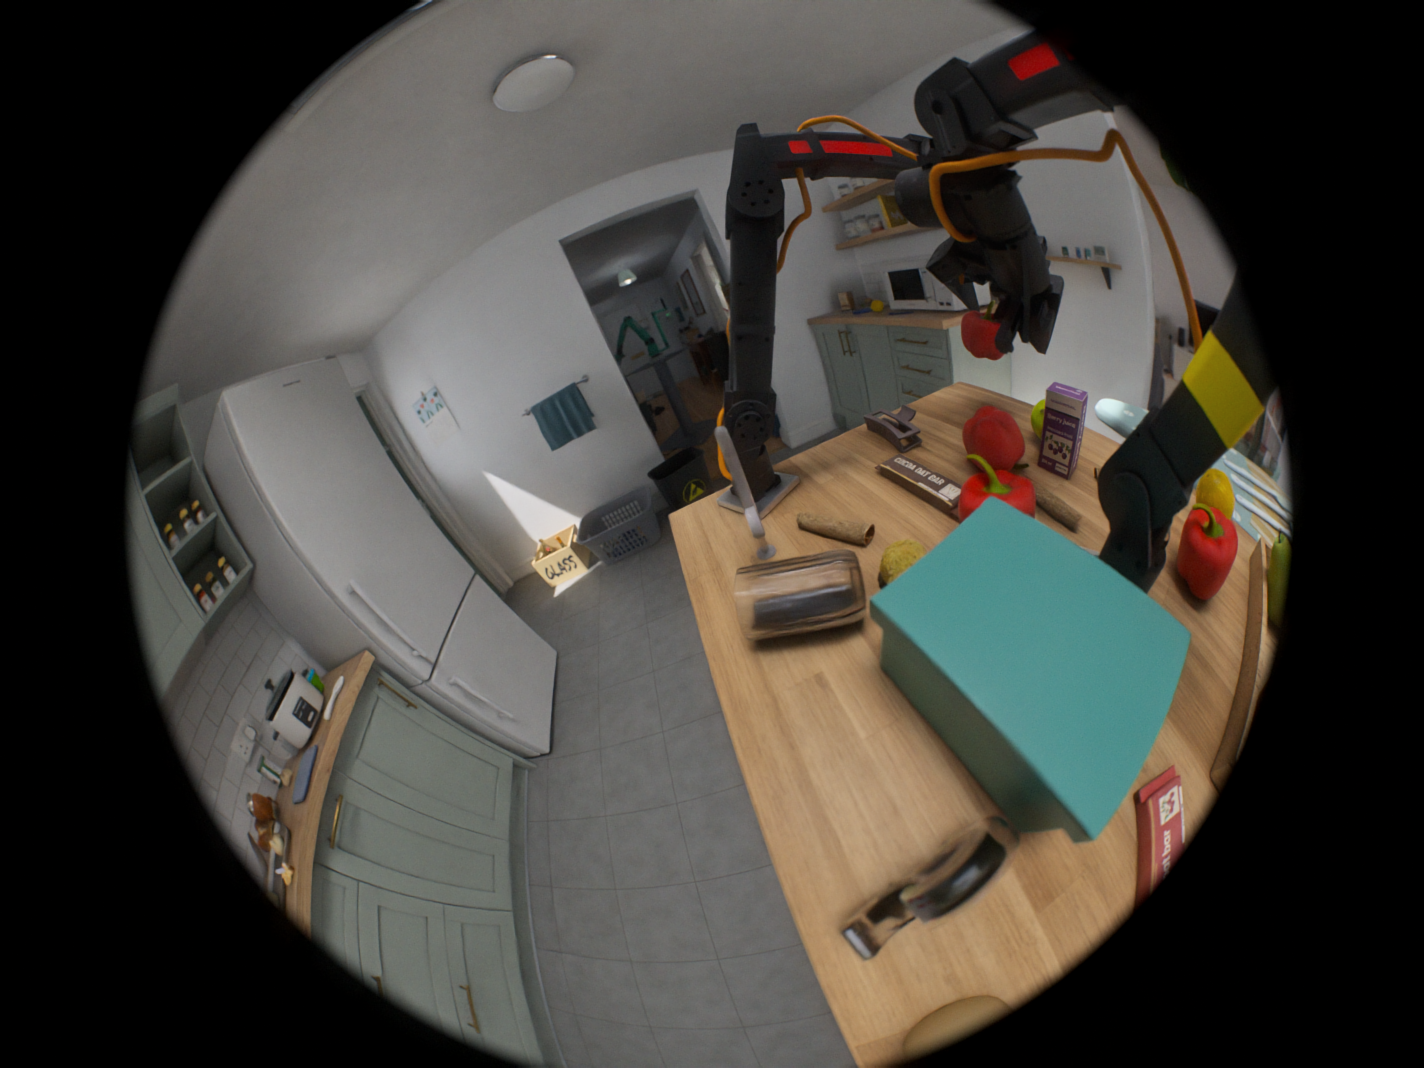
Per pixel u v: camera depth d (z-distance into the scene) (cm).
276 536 36.8
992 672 10.6
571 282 157.9
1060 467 24.1
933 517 30.3
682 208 223.6
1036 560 13.2
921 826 10.9
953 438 39.0
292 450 42.5
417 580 87.3
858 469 42.4
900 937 5.0
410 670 69.4
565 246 205.0
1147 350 33.6
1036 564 13.0
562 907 49.8
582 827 79.5
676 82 53.3
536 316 162.5
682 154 122.5
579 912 48.5
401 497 91.9
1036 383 103.7
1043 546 13.5
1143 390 42.9
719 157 130.6
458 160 49.6
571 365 183.9
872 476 40.0
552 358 178.4
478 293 143.0
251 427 25.5
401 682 71.1
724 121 92.4
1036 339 18.9
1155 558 7.8
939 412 45.8
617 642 155.2
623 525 195.5
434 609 90.2
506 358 169.6
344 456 65.6
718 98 69.9
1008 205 9.1
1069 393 19.7
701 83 56.5
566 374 185.8
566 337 174.4
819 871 11.1
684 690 121.1
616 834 76.0
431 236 85.4
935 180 11.7
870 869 10.0
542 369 179.9
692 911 48.3
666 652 140.3
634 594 180.8
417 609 82.0
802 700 21.9
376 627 61.6
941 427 42.3
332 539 54.7
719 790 83.3
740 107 79.9
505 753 94.6
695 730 105.0
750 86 61.7
